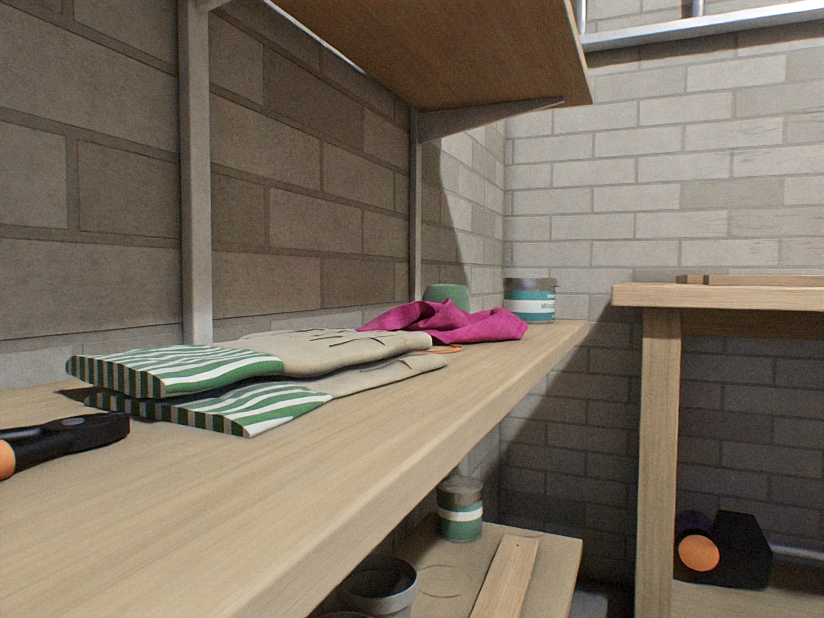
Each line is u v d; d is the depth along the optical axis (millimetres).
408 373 390
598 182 1533
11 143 360
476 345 583
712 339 1444
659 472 950
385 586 711
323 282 718
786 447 1393
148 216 461
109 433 231
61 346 395
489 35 654
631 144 1496
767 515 1416
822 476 1366
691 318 1376
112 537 153
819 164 1338
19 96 364
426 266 1059
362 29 640
